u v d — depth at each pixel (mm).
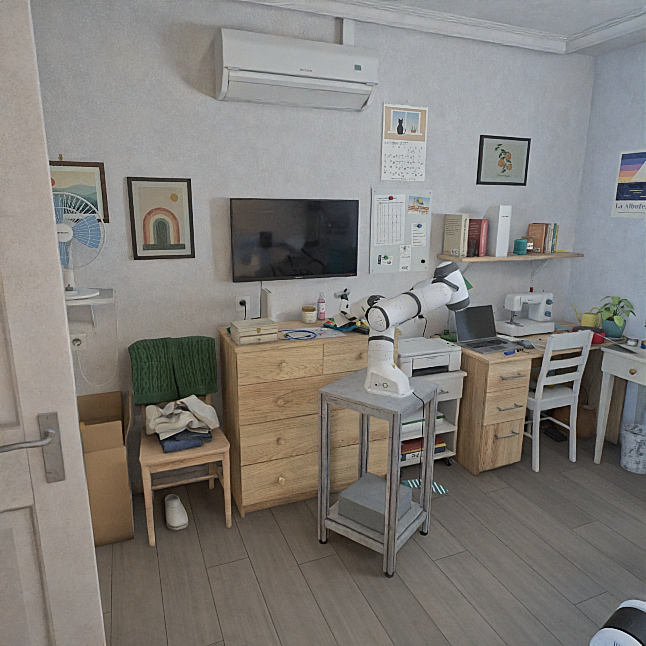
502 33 2907
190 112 2419
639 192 3105
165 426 2304
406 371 2766
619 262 3269
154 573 2148
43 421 1162
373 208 2900
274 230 2618
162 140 2398
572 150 3394
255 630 1866
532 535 2418
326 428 2200
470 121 3035
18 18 984
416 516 2317
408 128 2879
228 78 2292
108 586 2073
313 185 2740
